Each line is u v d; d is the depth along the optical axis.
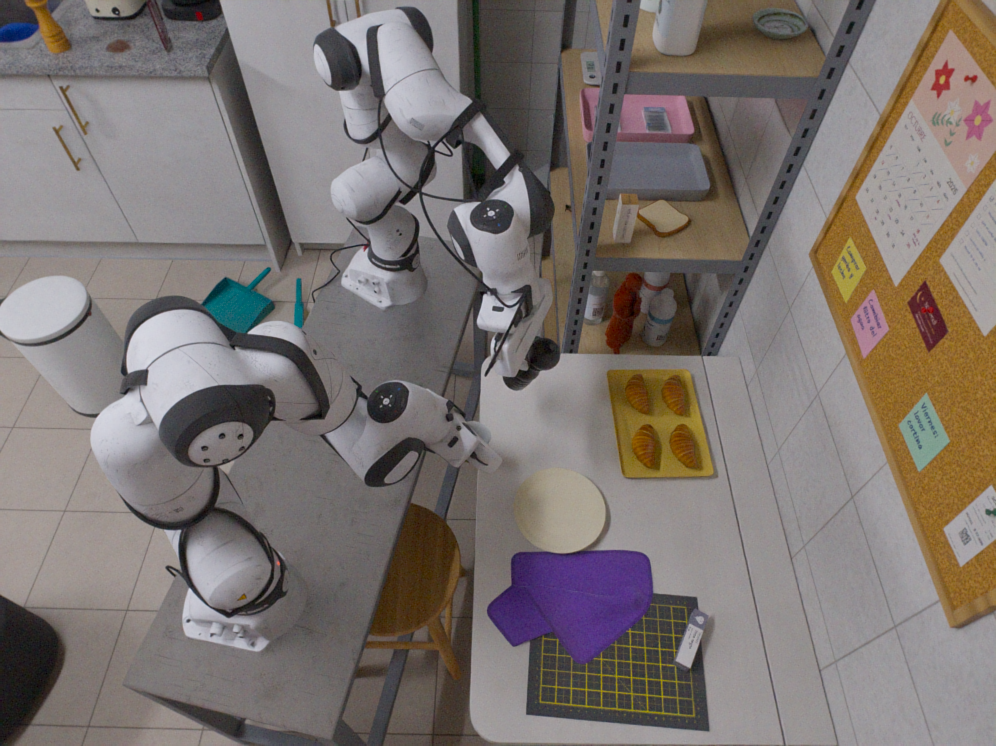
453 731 1.729
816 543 1.167
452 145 1.134
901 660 0.915
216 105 2.121
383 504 1.372
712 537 1.283
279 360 0.774
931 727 0.848
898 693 0.920
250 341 0.773
